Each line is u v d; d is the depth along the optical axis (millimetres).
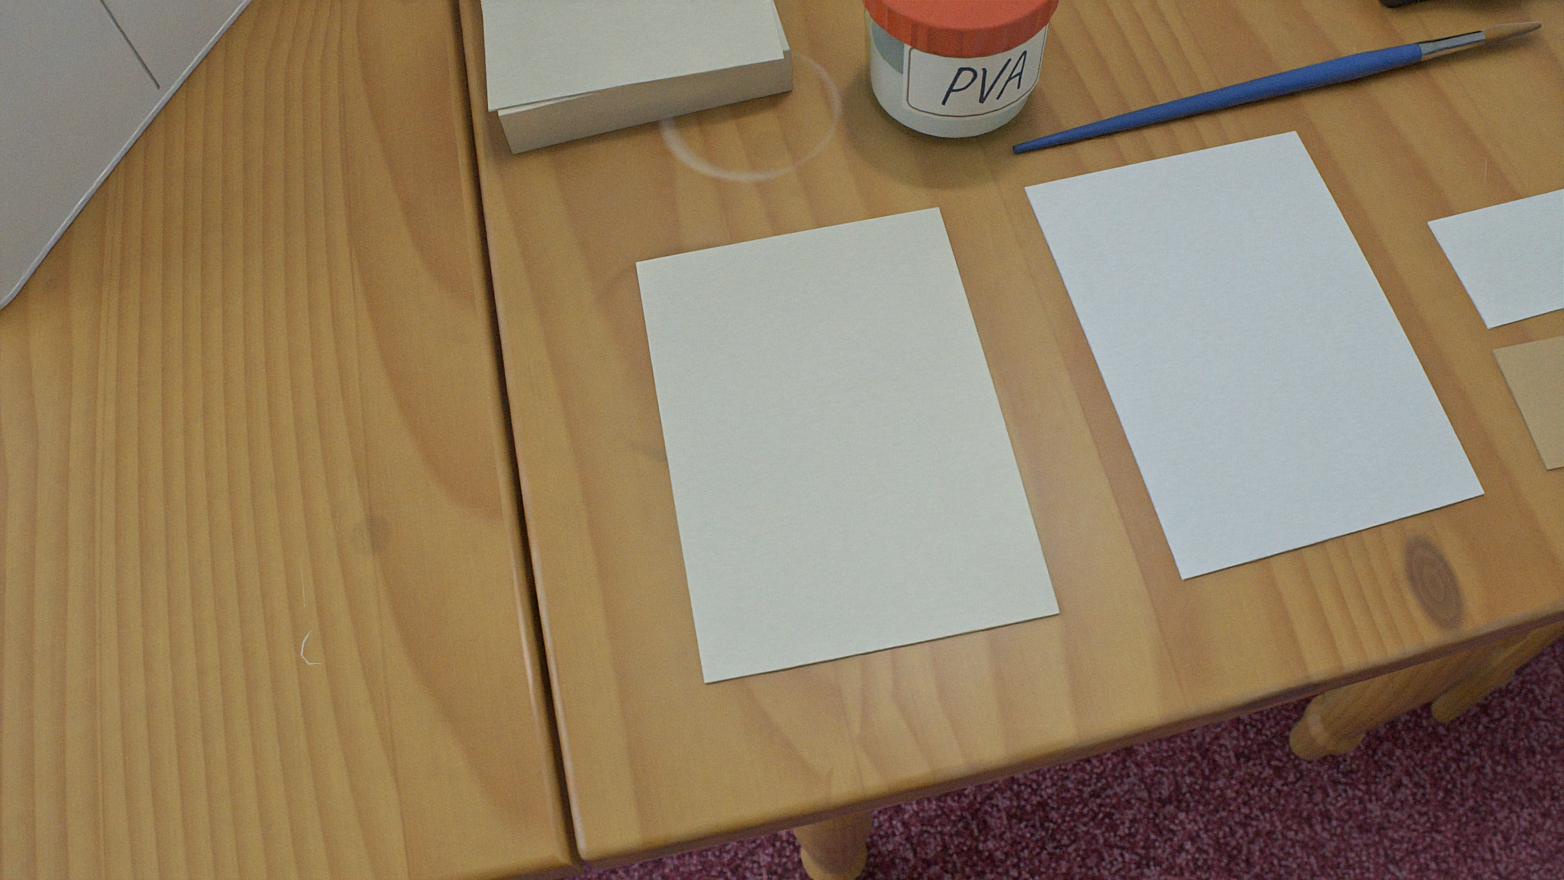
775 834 1063
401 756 359
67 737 367
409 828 349
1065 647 360
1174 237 417
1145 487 380
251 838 350
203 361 424
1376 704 874
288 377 419
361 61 481
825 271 420
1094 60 455
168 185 461
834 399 399
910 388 399
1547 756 1036
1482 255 407
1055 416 392
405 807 352
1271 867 1018
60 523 400
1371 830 1023
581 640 371
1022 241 422
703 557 379
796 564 376
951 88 410
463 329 422
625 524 386
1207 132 438
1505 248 408
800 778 349
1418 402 384
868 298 415
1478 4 459
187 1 470
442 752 359
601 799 350
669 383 406
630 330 417
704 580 375
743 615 370
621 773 353
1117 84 450
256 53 488
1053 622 363
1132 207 424
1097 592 366
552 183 446
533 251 434
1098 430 389
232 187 458
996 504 380
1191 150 435
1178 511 374
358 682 370
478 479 396
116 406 419
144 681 374
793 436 394
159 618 383
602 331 417
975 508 380
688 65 436
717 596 373
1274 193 423
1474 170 424
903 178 437
